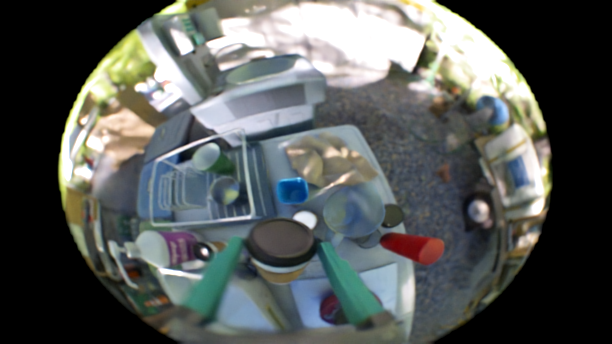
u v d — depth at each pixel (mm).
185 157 876
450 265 697
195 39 161
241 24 633
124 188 1316
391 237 251
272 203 375
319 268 312
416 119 1404
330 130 480
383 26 732
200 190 418
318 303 248
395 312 194
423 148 1237
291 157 419
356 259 315
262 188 409
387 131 1340
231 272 69
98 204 428
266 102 503
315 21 753
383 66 1571
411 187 1100
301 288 276
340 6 465
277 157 450
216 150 379
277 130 729
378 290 250
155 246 171
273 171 432
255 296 197
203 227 350
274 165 440
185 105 1920
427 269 751
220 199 359
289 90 466
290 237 119
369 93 1619
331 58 1419
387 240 255
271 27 783
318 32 944
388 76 1866
